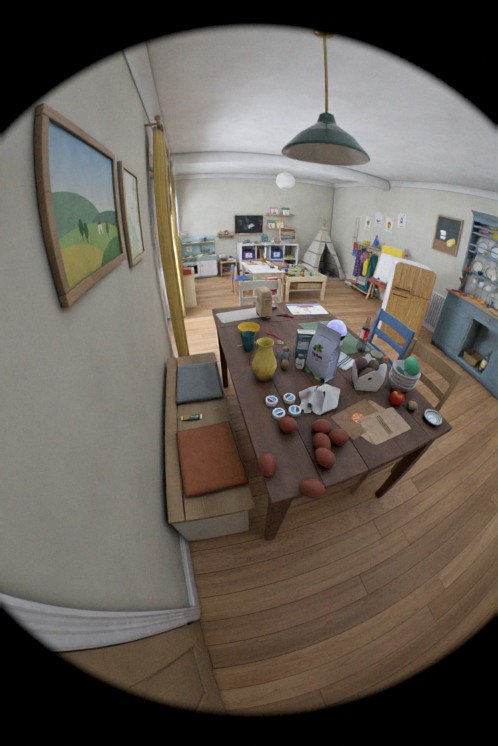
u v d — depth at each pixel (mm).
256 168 3694
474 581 654
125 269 875
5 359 214
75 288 409
